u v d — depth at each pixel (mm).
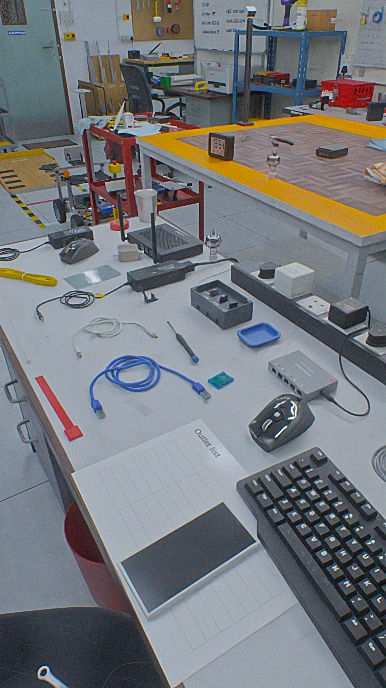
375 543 533
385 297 1852
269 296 1005
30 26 5524
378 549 528
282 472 619
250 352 883
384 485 630
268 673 452
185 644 473
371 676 435
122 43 6130
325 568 520
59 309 1022
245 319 967
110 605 1202
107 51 6082
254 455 676
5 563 1356
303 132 2028
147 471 654
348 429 716
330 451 680
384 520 563
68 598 1272
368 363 817
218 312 941
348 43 3263
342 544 541
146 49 6320
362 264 1136
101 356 878
